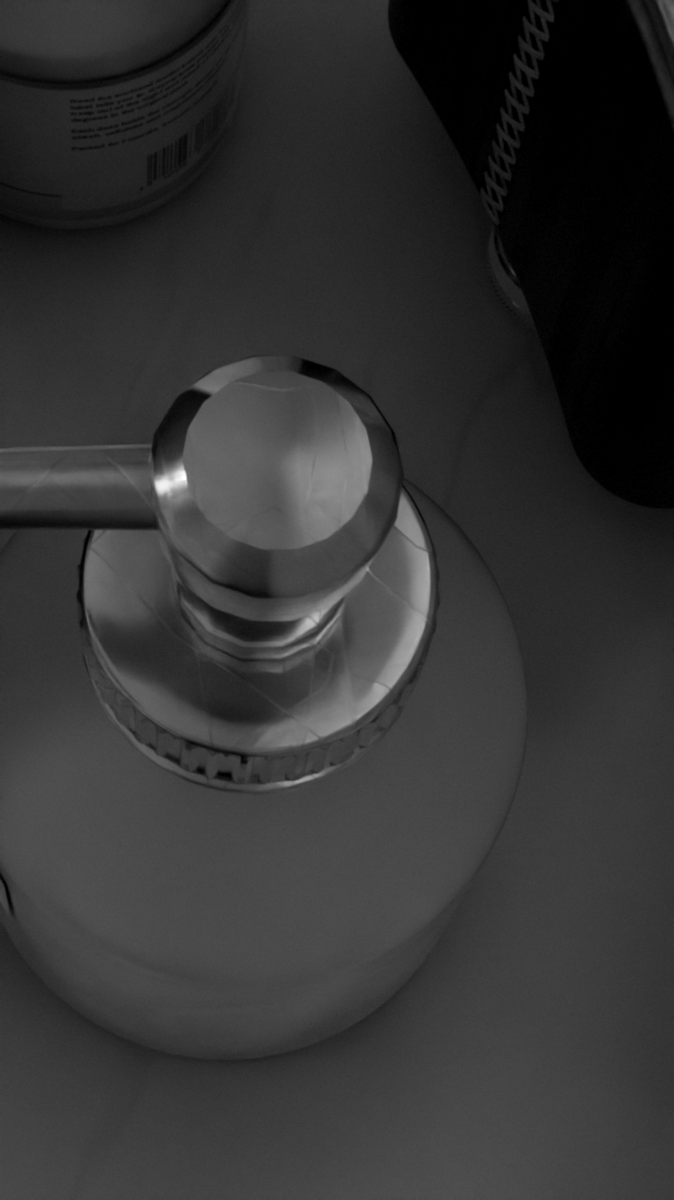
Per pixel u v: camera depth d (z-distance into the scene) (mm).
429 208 475
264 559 283
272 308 468
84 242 469
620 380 406
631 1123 436
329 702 320
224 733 319
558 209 413
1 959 437
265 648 316
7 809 361
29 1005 436
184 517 285
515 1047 438
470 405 466
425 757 356
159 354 465
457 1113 435
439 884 364
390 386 466
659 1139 436
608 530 462
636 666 456
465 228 474
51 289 467
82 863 357
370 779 351
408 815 357
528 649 455
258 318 468
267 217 472
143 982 373
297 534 283
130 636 321
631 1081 438
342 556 285
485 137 437
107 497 288
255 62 480
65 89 416
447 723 359
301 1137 433
